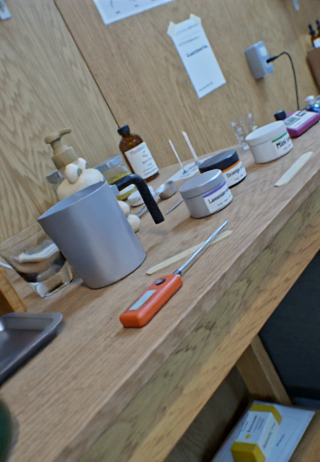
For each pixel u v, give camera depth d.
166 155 1.288
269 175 0.705
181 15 1.394
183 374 0.467
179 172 1.044
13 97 1.005
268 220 0.546
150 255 0.632
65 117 1.086
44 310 0.634
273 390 1.234
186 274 0.517
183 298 0.467
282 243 0.606
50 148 1.051
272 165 0.746
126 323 0.459
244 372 1.269
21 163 1.000
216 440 1.294
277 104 1.686
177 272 0.508
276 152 0.761
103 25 1.192
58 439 0.351
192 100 1.385
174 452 1.190
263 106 1.626
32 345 0.500
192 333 0.481
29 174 1.009
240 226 0.571
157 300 0.464
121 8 1.237
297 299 1.212
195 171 0.974
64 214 0.571
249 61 1.587
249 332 0.542
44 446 0.352
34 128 1.030
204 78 1.431
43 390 0.432
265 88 1.646
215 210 0.659
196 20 1.436
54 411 0.390
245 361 1.241
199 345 0.486
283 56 1.749
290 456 1.070
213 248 0.548
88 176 0.697
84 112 1.123
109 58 1.193
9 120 0.993
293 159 0.721
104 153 1.149
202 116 1.406
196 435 1.246
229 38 1.539
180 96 1.352
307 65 1.861
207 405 1.286
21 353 0.494
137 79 1.248
